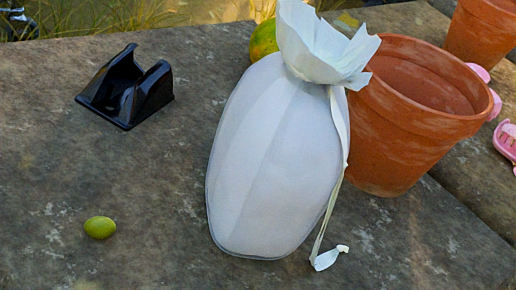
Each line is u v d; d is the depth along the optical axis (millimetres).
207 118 675
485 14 895
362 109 621
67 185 544
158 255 519
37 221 507
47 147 570
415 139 606
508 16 886
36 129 583
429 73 693
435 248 637
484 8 893
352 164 658
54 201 527
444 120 583
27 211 512
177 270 514
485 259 650
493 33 910
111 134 609
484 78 870
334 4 2677
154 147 614
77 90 641
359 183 664
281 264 555
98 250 505
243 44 815
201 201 581
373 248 608
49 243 496
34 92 619
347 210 637
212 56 770
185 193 582
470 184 741
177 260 522
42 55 665
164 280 503
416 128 590
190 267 521
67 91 635
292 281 545
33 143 569
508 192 754
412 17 1055
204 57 762
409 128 592
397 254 612
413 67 694
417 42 682
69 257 492
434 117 581
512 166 801
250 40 765
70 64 668
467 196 733
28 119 589
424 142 608
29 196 523
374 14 1016
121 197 553
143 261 510
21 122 584
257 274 538
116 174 572
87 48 699
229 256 543
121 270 498
